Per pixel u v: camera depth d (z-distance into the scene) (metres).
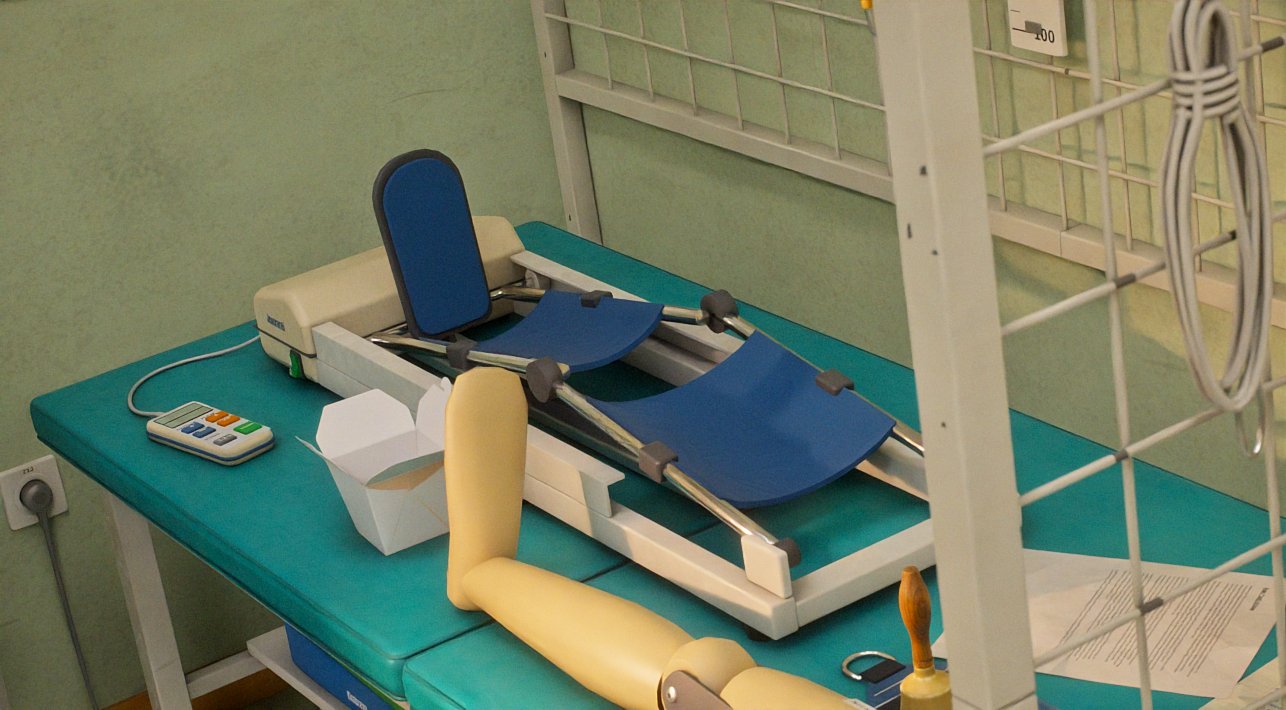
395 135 3.698
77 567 3.590
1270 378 1.544
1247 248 1.467
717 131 3.392
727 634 2.485
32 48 3.377
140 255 3.529
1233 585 2.434
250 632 3.764
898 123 1.353
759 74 3.270
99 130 3.454
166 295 3.564
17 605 3.554
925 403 1.415
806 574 2.572
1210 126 2.681
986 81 2.960
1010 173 2.978
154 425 3.093
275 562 2.764
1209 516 2.565
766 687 2.189
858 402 2.660
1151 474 2.664
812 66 3.235
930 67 1.326
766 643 2.459
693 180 3.555
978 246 1.373
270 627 3.781
